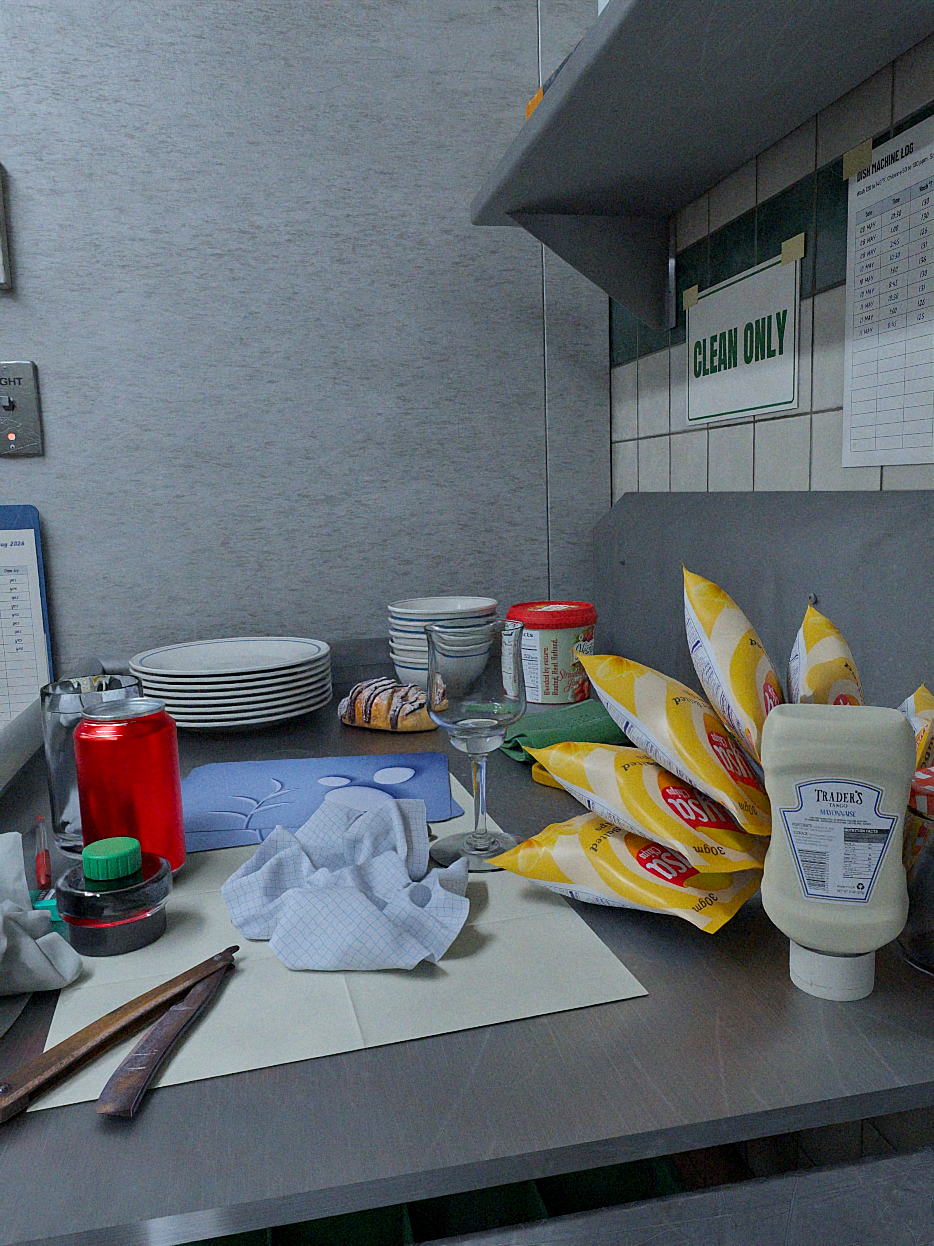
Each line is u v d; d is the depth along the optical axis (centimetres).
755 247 96.8
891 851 46.1
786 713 48.0
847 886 46.7
